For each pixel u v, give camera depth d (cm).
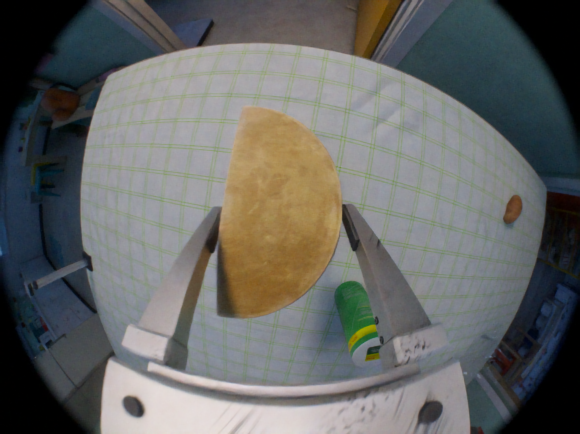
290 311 39.3
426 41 35.1
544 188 30.1
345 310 29.5
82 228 39.6
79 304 125.5
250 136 11.2
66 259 136.2
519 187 32.1
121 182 36.6
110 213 38.0
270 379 43.4
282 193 10.7
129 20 26.0
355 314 26.7
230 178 11.0
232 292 10.5
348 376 42.4
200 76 32.5
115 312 43.5
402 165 34.1
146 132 34.7
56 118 48.2
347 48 97.1
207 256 9.5
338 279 37.8
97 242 39.7
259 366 42.5
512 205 30.2
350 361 41.4
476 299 38.0
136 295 41.3
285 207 10.6
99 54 38.3
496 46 14.6
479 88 40.5
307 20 93.6
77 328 88.4
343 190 35.3
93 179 36.9
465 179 33.5
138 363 47.7
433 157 33.4
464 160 32.9
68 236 129.7
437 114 31.8
